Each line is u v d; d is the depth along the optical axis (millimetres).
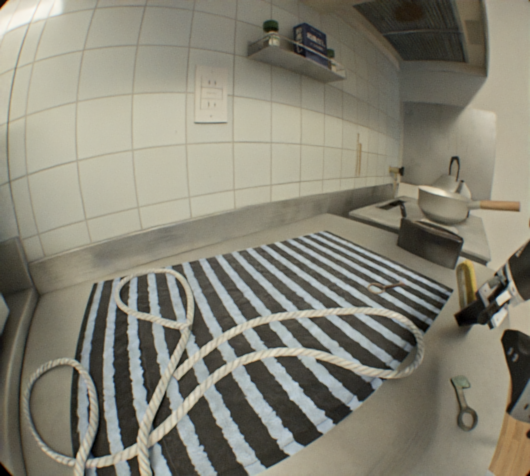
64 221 251
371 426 112
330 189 671
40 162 194
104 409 105
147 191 340
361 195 785
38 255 224
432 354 166
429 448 75
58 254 244
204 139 378
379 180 903
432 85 715
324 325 226
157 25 226
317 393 147
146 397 130
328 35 471
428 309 229
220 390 150
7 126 122
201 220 409
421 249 363
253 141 447
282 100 457
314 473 82
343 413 126
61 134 206
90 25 146
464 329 184
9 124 124
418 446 81
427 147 867
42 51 109
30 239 208
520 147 447
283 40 395
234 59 349
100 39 176
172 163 354
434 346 175
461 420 81
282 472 85
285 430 117
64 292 246
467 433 69
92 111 229
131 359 165
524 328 499
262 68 395
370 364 169
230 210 453
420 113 831
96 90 219
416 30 433
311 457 95
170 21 236
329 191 670
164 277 312
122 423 100
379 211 674
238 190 462
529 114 334
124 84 246
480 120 583
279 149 498
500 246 647
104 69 211
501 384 92
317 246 423
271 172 504
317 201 618
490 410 74
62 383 111
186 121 343
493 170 609
